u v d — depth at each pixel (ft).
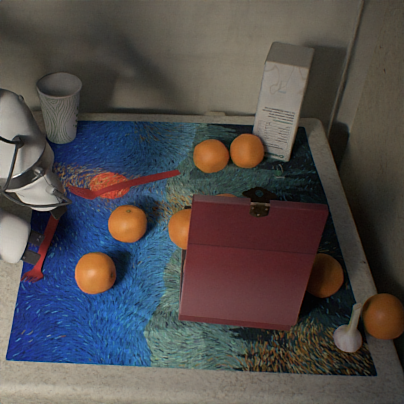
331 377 2.852
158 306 3.136
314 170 3.859
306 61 3.550
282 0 4.045
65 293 3.199
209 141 3.749
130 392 2.819
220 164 3.744
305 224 2.534
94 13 4.168
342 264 3.322
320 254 3.126
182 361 2.913
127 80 4.468
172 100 4.550
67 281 3.254
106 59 4.374
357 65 4.301
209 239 2.648
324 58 4.282
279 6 4.071
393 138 3.699
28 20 4.224
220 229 2.606
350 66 4.308
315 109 4.534
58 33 4.271
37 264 3.319
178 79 4.441
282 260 2.672
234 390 2.810
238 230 2.597
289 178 3.806
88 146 4.042
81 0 4.117
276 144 3.852
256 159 3.771
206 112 4.377
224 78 4.417
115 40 4.281
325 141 4.077
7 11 4.192
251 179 3.803
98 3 4.123
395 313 2.874
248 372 2.874
